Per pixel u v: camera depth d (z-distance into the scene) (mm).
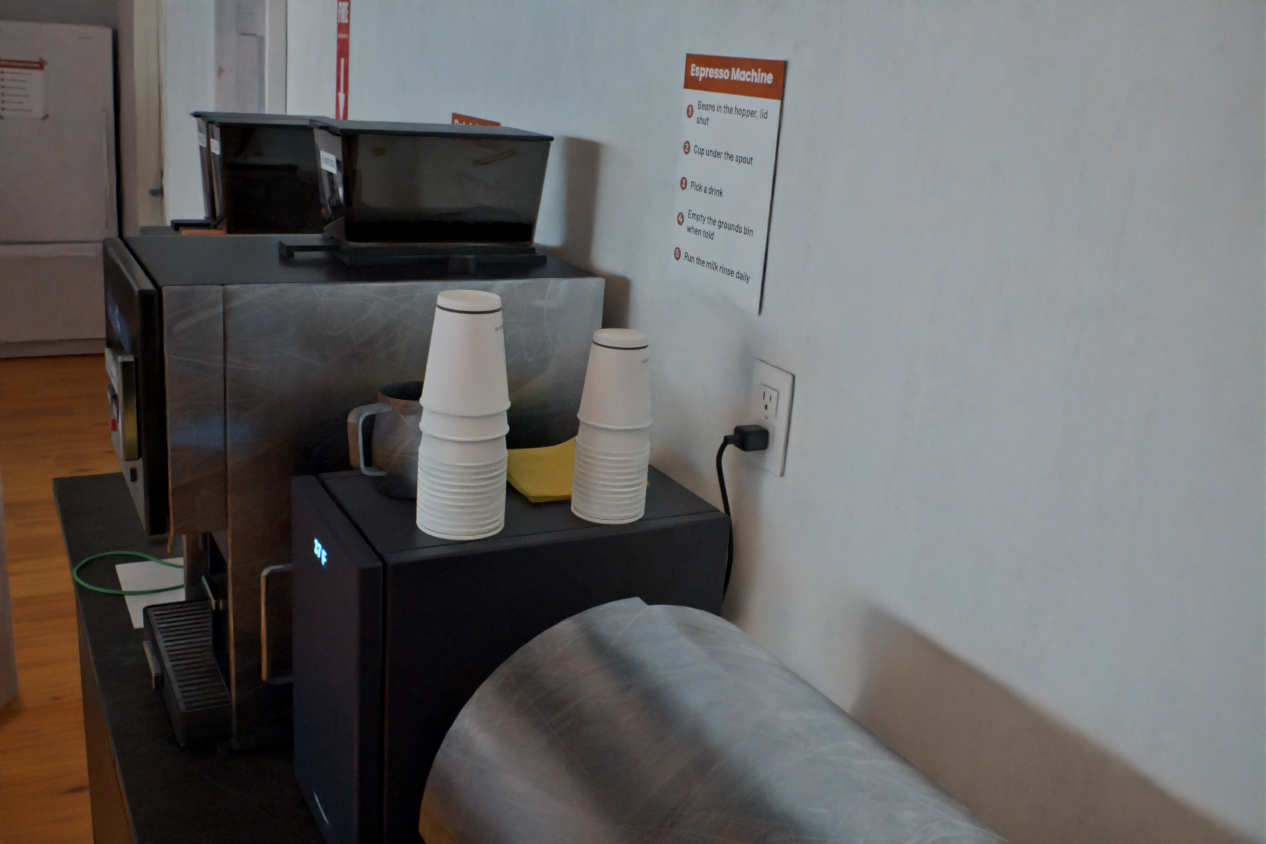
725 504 1347
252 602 1459
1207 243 849
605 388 1258
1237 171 823
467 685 1239
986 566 1063
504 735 985
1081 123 938
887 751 927
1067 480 977
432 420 1197
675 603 1338
